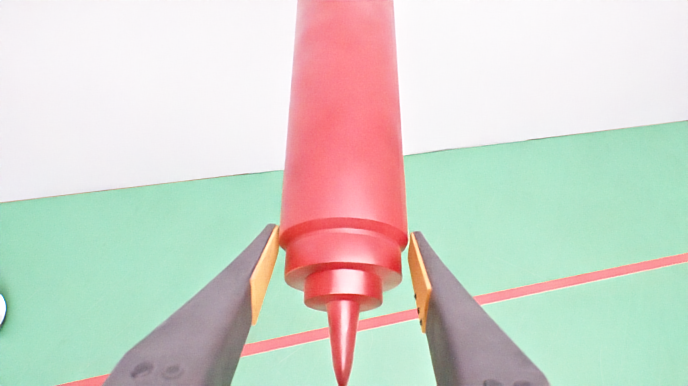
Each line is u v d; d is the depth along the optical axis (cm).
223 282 13.5
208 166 58.2
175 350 10.4
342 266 16.2
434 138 65.0
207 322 11.5
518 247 60.6
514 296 56.7
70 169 52.7
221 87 47.4
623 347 54.9
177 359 10.1
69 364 46.3
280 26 42.7
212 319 11.7
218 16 40.3
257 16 41.3
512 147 70.2
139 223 55.5
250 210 58.4
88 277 51.2
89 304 49.7
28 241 52.6
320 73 19.6
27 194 54.6
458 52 51.3
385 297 54.4
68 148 49.8
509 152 69.6
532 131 69.8
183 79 45.4
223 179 60.4
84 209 55.6
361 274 16.6
